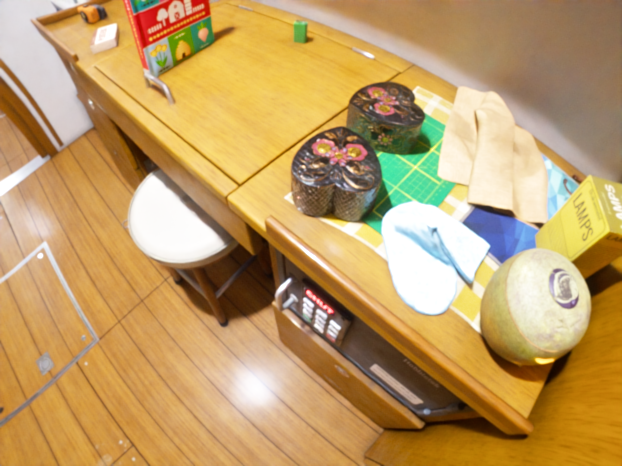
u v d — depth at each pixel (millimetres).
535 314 239
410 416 583
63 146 1514
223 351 1040
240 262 1209
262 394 974
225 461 853
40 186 1381
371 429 921
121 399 925
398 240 377
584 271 309
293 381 999
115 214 1302
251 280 1174
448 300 343
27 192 1361
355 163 370
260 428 917
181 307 1111
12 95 1154
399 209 392
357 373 630
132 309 1098
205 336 1063
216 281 1167
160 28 494
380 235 392
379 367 520
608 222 251
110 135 907
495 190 399
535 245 387
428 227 335
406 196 419
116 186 1380
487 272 369
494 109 417
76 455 814
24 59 1121
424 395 463
